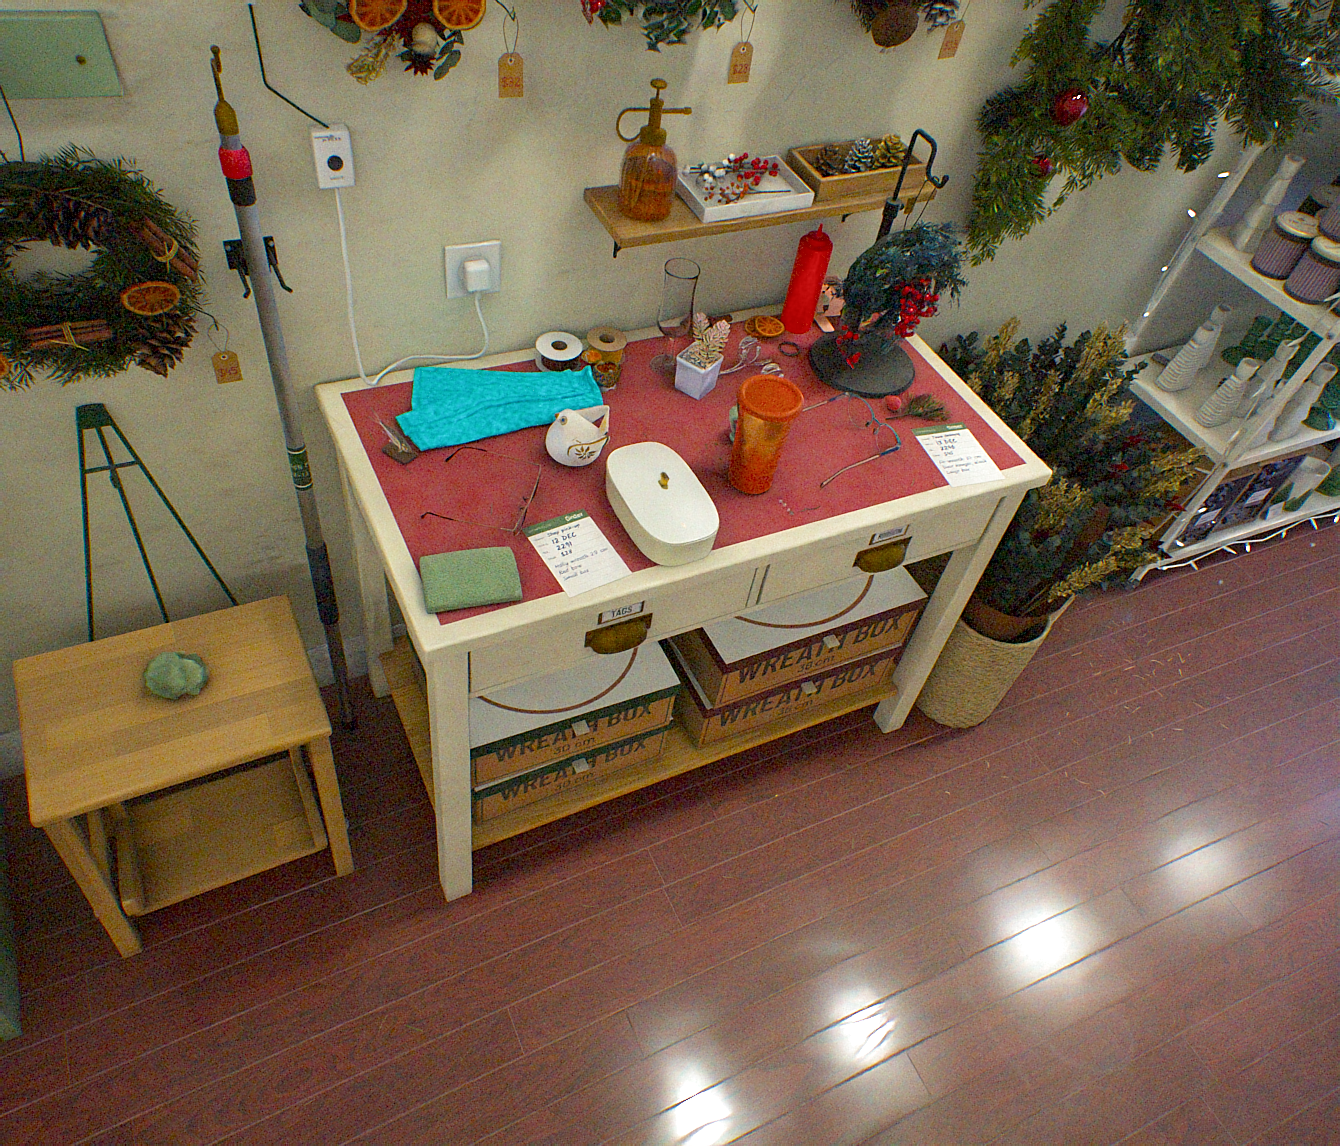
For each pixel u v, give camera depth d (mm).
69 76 1152
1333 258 1974
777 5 1472
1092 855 2048
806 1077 1707
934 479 1590
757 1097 1678
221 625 1581
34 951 1691
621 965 1783
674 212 1524
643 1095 1657
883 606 1843
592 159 1510
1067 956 1905
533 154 1463
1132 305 2402
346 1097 1605
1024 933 1922
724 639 1745
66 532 1575
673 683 1703
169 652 1482
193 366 1468
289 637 1582
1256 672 2424
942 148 1799
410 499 1419
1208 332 2279
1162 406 2344
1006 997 1839
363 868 1837
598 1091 1652
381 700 2065
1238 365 2231
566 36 1369
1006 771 2150
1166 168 2106
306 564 1831
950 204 1904
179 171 1281
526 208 1518
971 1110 1711
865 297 1601
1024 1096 1737
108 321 1313
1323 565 2697
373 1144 1570
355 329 1536
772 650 1751
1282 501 2655
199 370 1477
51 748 1419
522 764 1682
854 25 1550
